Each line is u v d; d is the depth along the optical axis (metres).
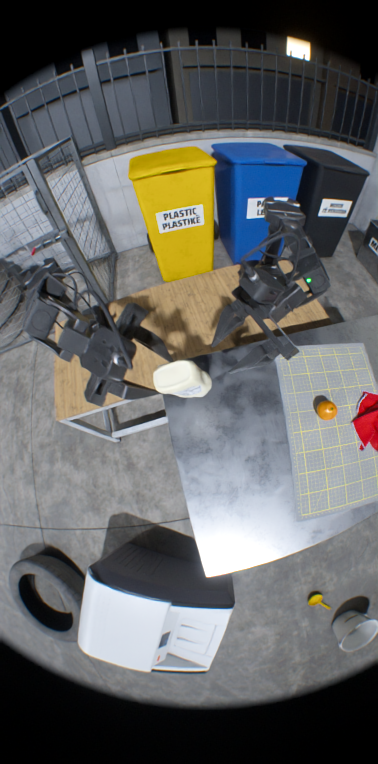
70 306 0.264
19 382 1.482
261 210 1.326
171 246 1.469
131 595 0.576
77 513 1.084
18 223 1.337
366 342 0.612
